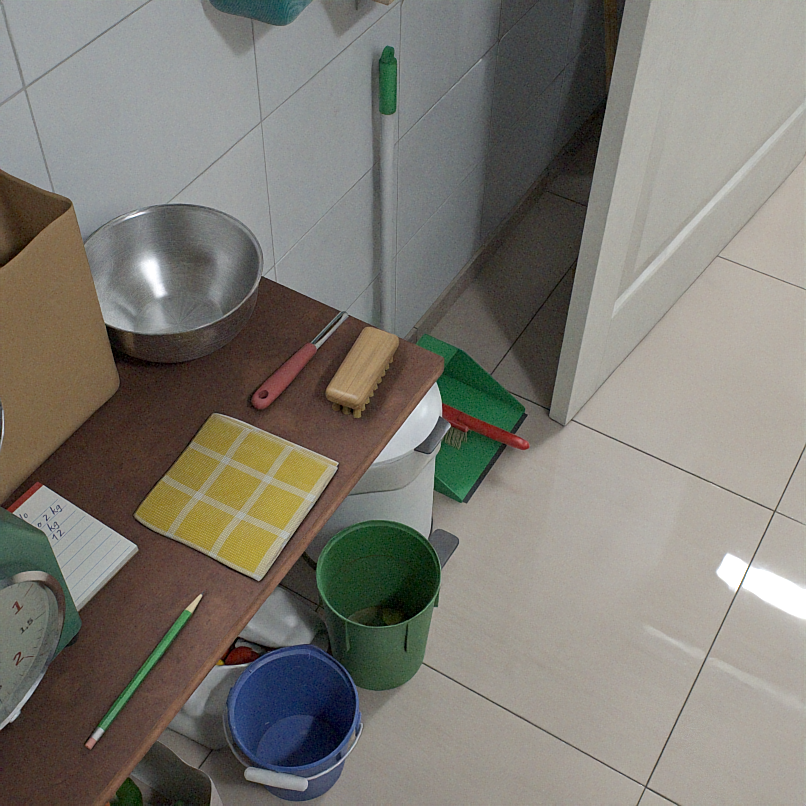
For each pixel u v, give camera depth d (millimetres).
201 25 1265
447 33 1840
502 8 1997
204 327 1127
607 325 2074
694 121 1909
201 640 995
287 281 1706
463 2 1845
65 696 958
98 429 1148
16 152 1094
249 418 1159
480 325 2365
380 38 1646
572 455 2144
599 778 1736
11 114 1067
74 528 1058
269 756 1747
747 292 2440
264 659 1669
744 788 1729
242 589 1029
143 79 1216
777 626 1912
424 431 1711
